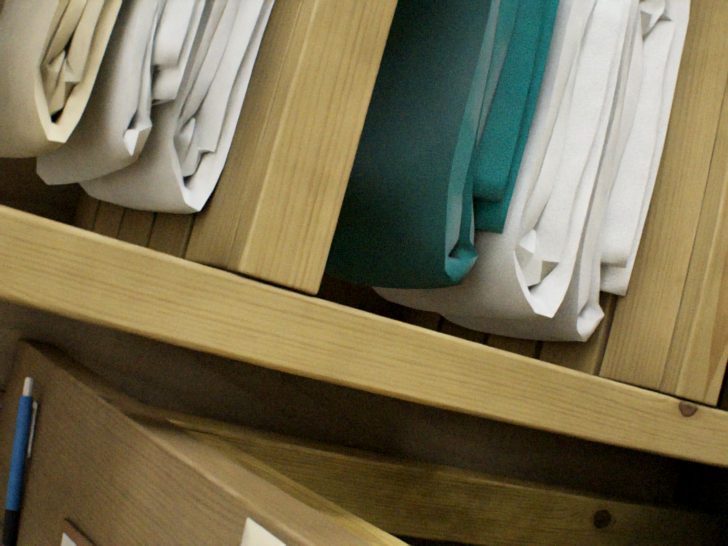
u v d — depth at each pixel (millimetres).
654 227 769
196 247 582
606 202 770
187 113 580
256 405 965
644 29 787
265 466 745
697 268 720
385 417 1043
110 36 586
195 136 584
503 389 617
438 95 727
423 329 585
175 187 574
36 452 696
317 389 999
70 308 475
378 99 804
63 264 472
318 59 537
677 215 752
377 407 1037
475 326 902
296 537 366
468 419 1100
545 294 731
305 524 389
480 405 609
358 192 785
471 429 1103
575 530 1071
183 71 546
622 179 780
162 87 554
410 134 746
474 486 992
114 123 550
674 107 783
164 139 572
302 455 887
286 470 880
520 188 717
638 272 771
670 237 752
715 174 728
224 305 517
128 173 642
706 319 715
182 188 576
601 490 1218
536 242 733
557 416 643
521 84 705
